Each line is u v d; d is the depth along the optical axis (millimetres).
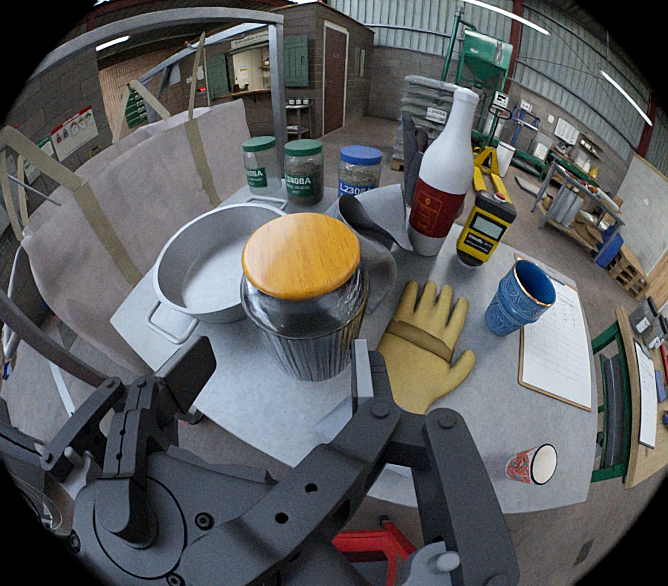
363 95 4151
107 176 303
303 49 1954
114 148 664
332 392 252
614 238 1482
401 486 185
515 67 2366
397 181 2380
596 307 1401
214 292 328
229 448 843
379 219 309
